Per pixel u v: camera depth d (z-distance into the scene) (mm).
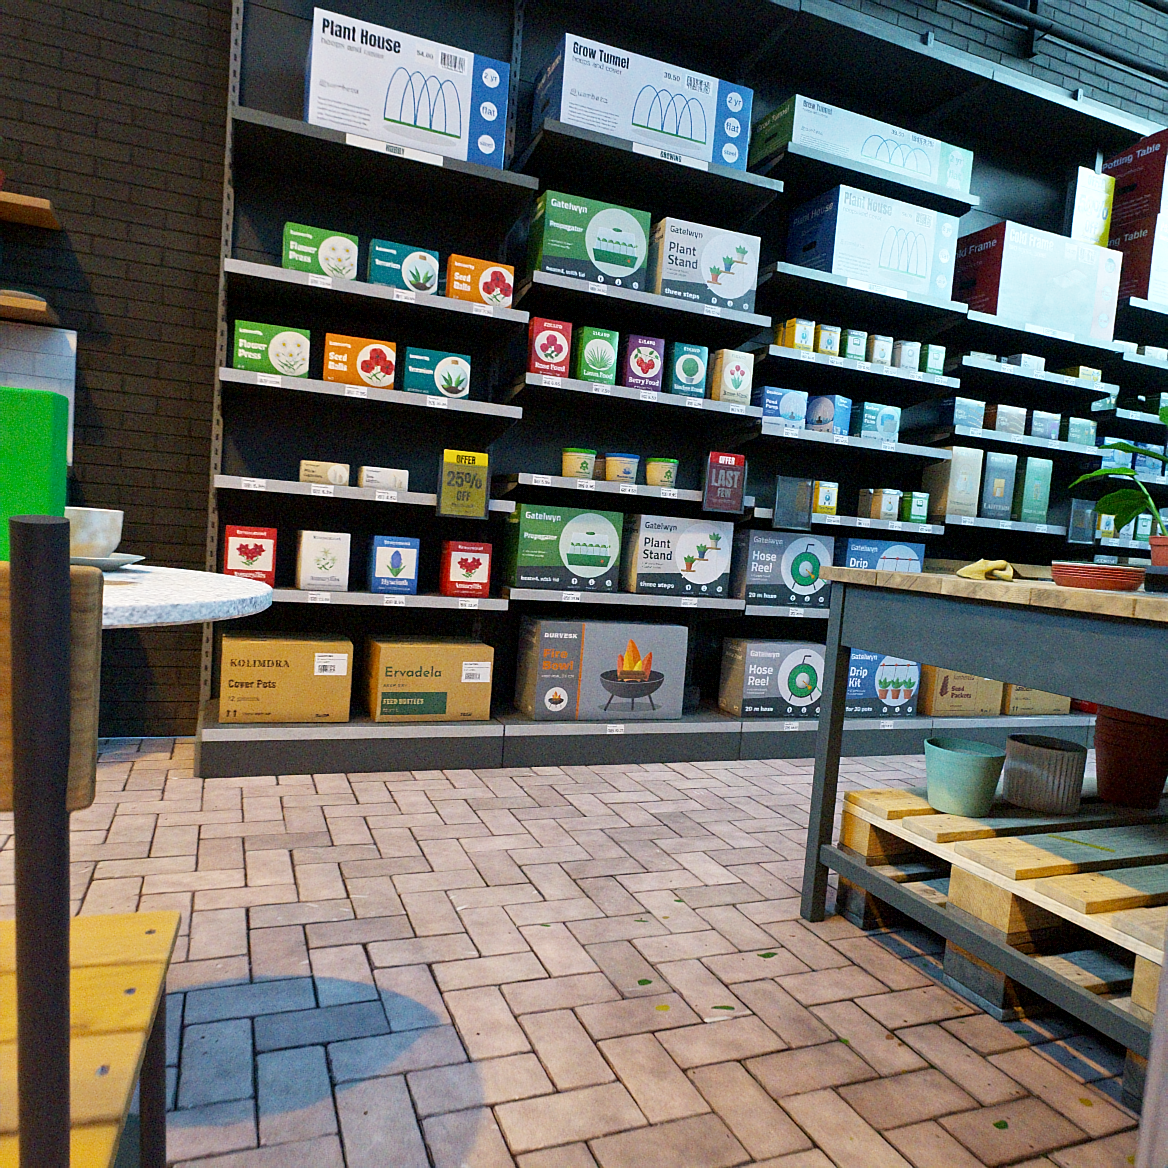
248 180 2945
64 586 361
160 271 2916
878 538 4060
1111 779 2063
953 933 1579
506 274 2953
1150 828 1883
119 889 1848
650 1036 1454
